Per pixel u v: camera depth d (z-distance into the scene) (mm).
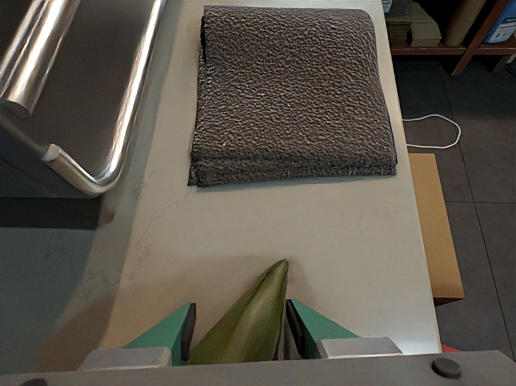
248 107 211
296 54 218
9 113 97
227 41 218
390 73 226
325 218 183
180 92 228
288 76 217
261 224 183
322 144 196
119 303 169
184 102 224
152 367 82
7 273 178
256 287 148
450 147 1207
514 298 976
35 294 173
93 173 142
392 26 1205
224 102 213
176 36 252
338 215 184
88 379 78
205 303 167
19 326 166
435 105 1291
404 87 1337
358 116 204
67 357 159
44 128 112
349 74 211
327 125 202
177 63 240
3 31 102
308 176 191
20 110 98
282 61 219
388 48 237
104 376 79
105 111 150
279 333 144
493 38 1210
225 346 132
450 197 1123
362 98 208
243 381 77
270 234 181
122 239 183
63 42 121
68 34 123
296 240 178
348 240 177
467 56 1261
